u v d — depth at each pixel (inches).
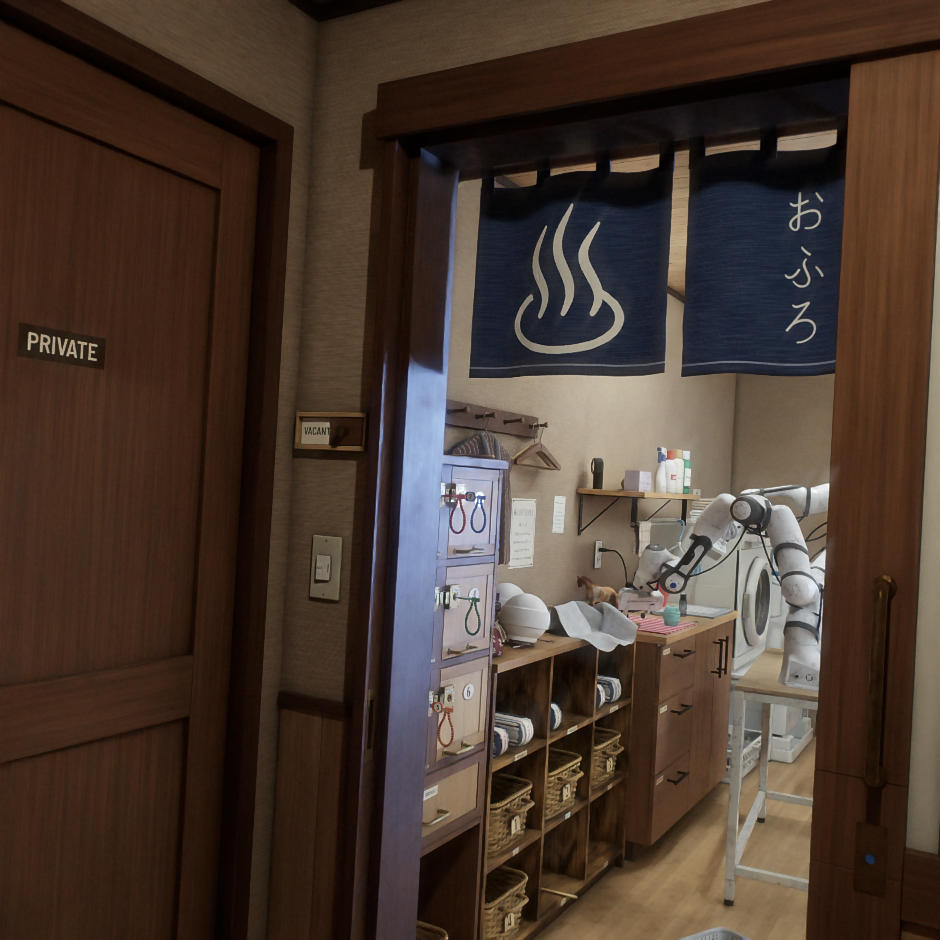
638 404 175.73
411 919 69.17
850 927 48.09
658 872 131.42
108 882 59.97
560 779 112.45
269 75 67.21
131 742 61.08
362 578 64.69
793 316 60.22
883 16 48.26
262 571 68.30
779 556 126.43
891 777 47.37
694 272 62.66
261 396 67.61
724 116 57.54
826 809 48.89
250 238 67.89
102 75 56.46
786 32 50.75
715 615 157.72
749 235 60.53
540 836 107.90
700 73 53.13
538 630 106.10
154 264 61.03
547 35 61.36
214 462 65.76
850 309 49.21
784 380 231.08
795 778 179.61
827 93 53.50
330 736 68.00
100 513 58.23
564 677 122.60
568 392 147.81
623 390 168.65
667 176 63.84
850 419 49.01
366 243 68.38
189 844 65.27
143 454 60.92
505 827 101.47
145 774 62.21
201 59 61.62
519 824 103.30
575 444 151.07
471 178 71.70
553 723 111.48
